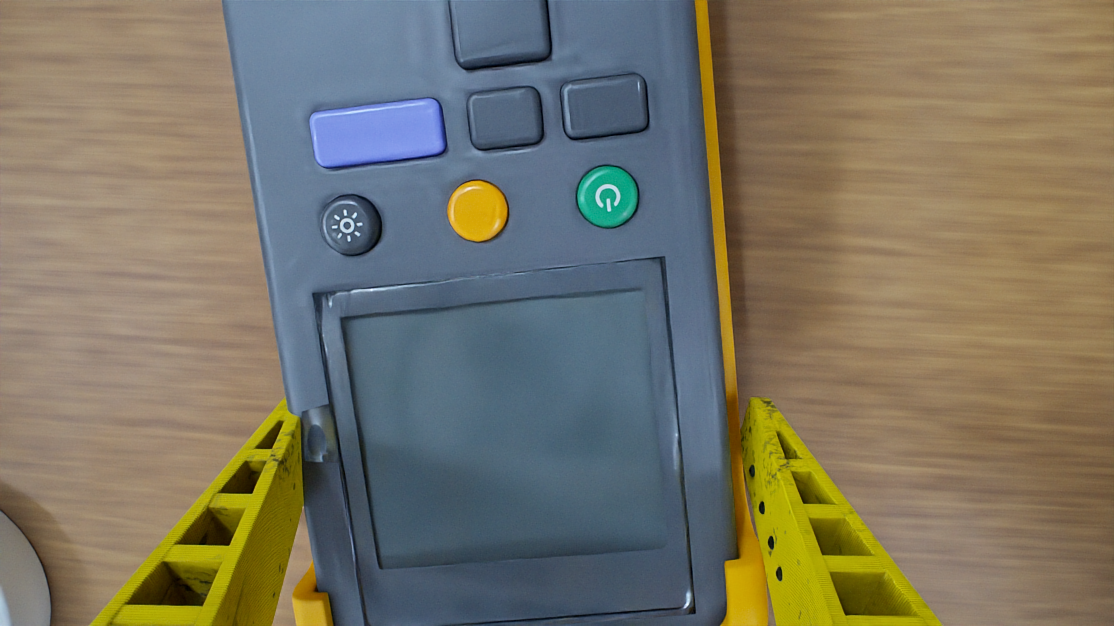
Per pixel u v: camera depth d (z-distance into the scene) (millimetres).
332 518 149
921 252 178
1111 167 173
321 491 148
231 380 190
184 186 183
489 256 139
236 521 129
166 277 187
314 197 139
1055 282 177
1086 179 174
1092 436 182
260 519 125
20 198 186
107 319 189
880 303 180
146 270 187
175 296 188
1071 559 187
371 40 135
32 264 188
